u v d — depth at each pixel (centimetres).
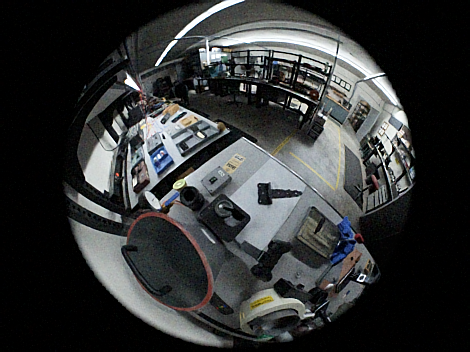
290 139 174.2
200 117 68.2
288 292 11.4
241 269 22.8
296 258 23.5
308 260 22.1
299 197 35.7
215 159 45.7
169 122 68.4
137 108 68.1
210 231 27.3
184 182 35.3
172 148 50.3
